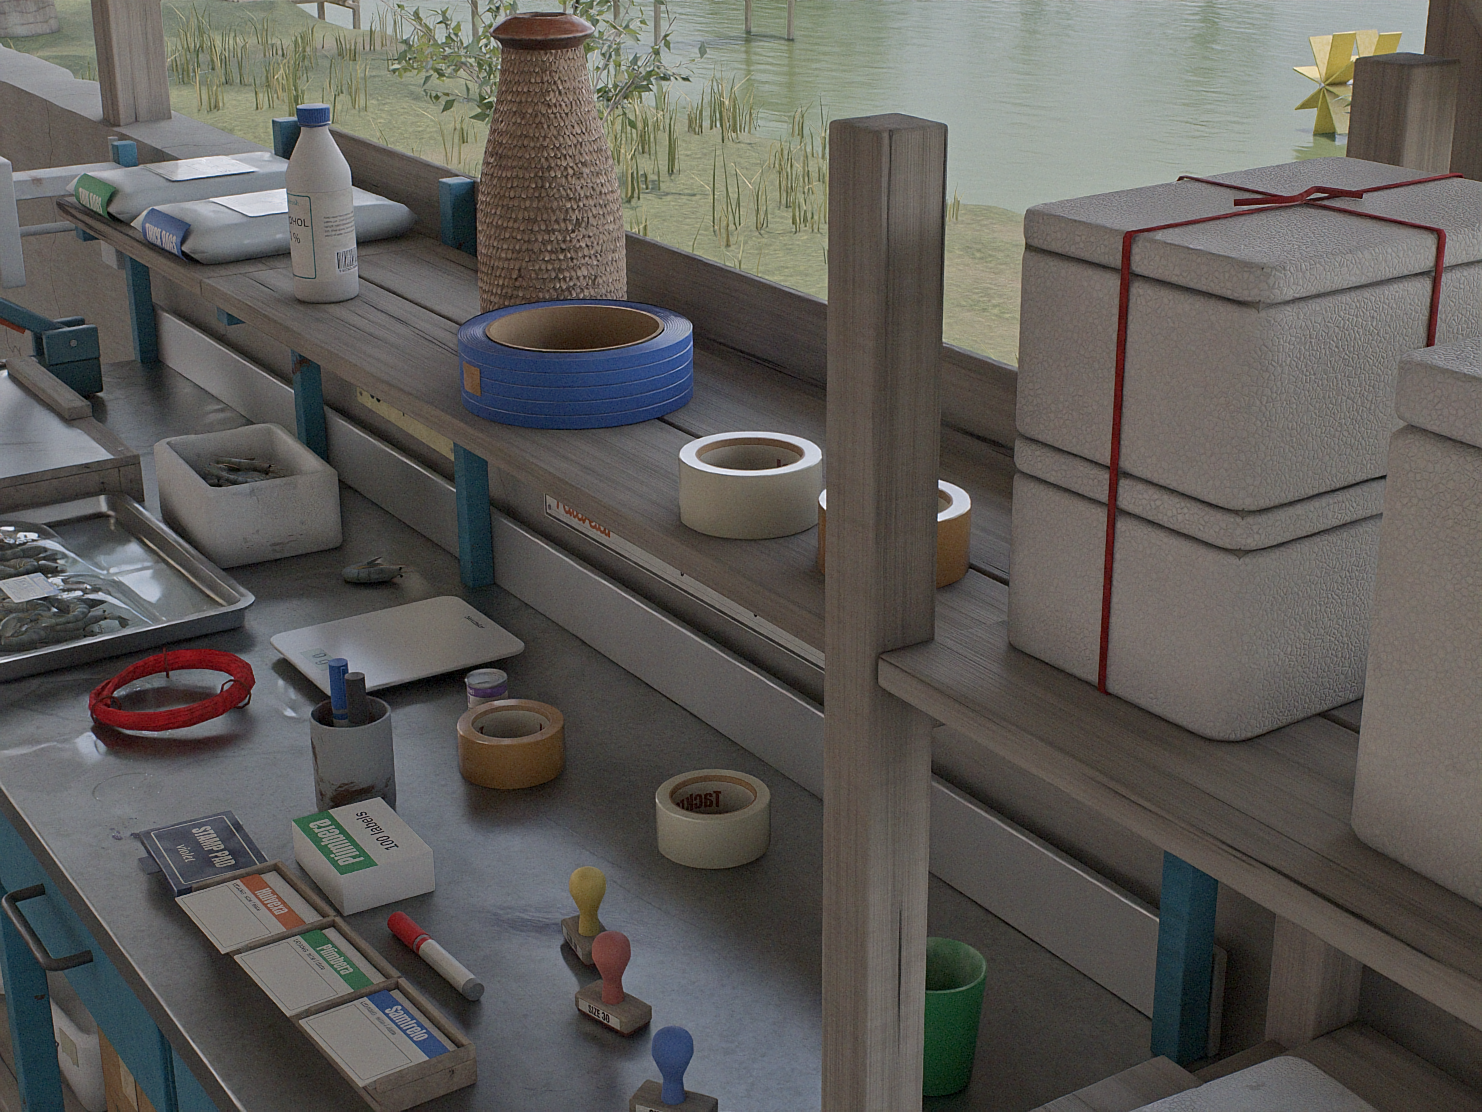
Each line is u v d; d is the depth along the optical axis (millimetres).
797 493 1546
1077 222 1073
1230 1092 1385
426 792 2083
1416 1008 1513
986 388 1723
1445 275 1055
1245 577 1036
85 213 2611
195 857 1932
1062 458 1115
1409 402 897
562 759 2118
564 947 1817
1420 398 891
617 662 2361
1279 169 1192
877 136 1081
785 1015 1718
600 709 2256
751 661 2189
